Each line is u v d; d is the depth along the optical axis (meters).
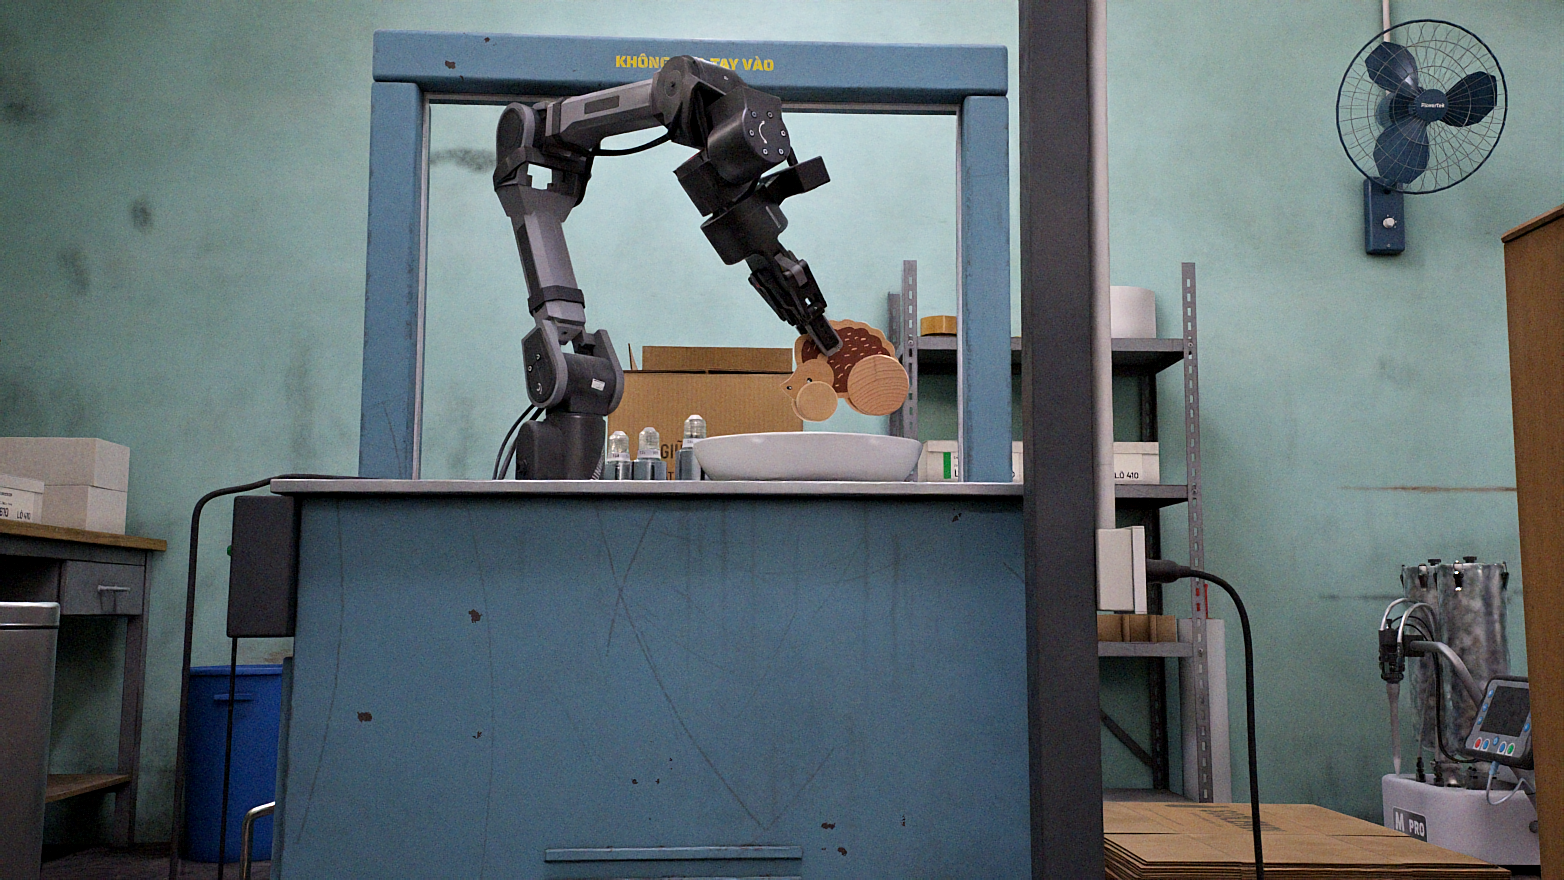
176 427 4.224
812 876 1.324
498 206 4.341
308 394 4.252
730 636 1.345
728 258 1.452
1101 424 1.273
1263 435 4.365
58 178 4.292
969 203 1.683
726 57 1.689
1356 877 2.430
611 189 4.363
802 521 1.361
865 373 1.477
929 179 4.411
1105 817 2.929
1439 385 4.407
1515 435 0.343
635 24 4.424
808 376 1.489
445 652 1.332
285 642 4.168
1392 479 4.367
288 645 4.168
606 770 1.327
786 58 1.692
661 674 1.339
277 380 4.252
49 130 4.307
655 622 1.344
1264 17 4.516
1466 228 4.467
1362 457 4.371
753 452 1.414
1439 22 4.181
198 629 4.162
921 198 4.403
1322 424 4.377
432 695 1.327
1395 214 4.415
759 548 1.356
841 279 4.363
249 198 4.310
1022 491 1.353
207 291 4.273
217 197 4.306
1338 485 4.358
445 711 1.326
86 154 4.303
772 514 1.360
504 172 1.639
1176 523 4.323
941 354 4.183
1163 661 4.235
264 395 4.246
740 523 1.358
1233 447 4.357
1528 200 4.486
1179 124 4.465
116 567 3.887
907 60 1.699
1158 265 4.412
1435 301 4.436
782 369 3.014
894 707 1.345
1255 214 4.443
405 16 4.394
